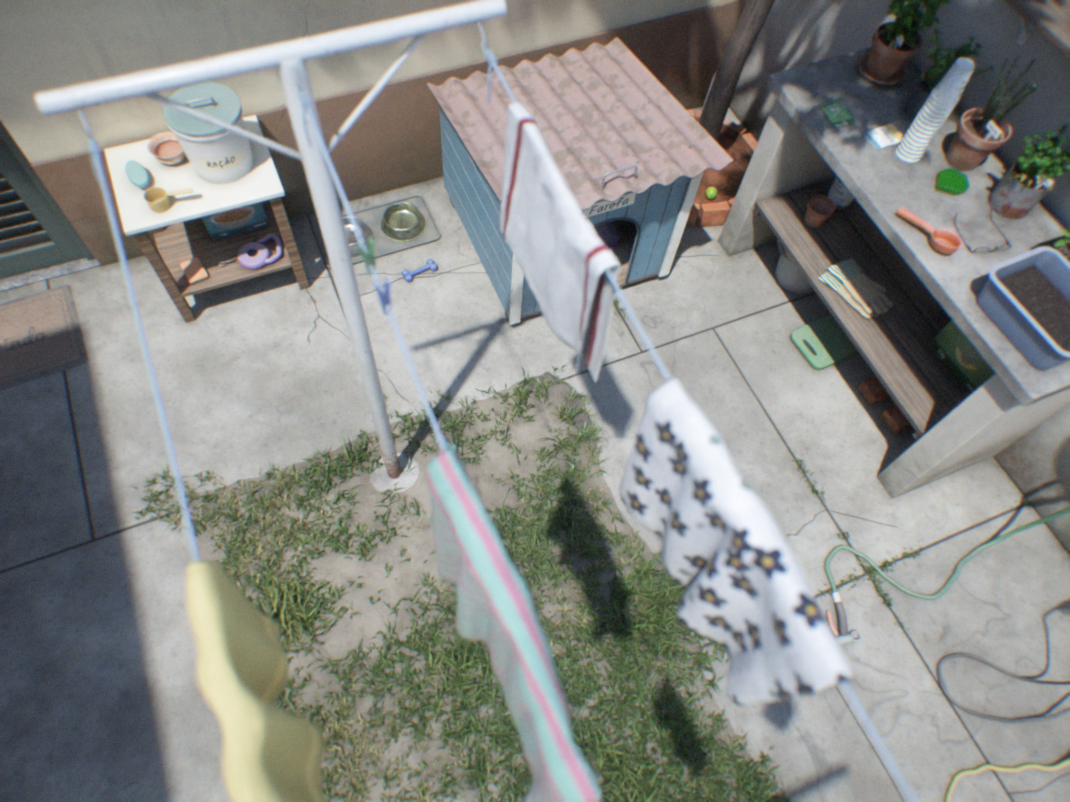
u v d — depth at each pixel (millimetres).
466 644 2544
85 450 2799
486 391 3000
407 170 3397
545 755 863
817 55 3166
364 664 2499
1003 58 2432
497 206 2707
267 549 2660
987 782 2433
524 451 2885
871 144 2535
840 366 3137
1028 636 2656
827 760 2438
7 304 3064
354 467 2820
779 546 966
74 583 2576
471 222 3139
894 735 2482
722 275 3328
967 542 2806
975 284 2279
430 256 3296
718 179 3497
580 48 3211
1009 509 2882
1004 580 2746
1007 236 2374
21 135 2607
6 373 2917
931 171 2490
